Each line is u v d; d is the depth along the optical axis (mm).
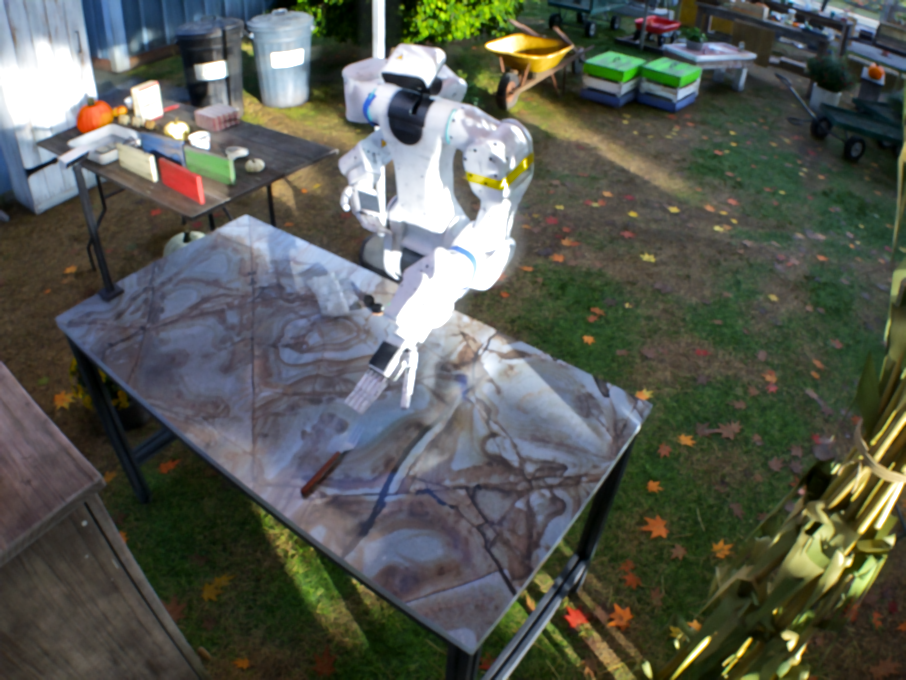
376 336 1591
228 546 2006
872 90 6517
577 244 3599
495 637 1813
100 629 796
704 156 4802
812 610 1287
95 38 6388
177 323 1600
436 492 1230
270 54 4927
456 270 1360
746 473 2329
